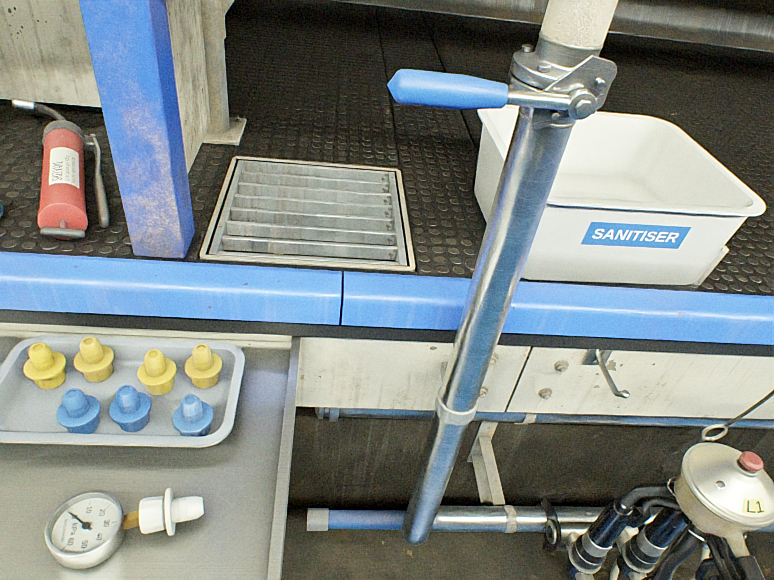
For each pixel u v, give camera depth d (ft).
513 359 2.622
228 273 2.225
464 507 3.746
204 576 1.663
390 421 4.243
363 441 4.396
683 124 4.612
